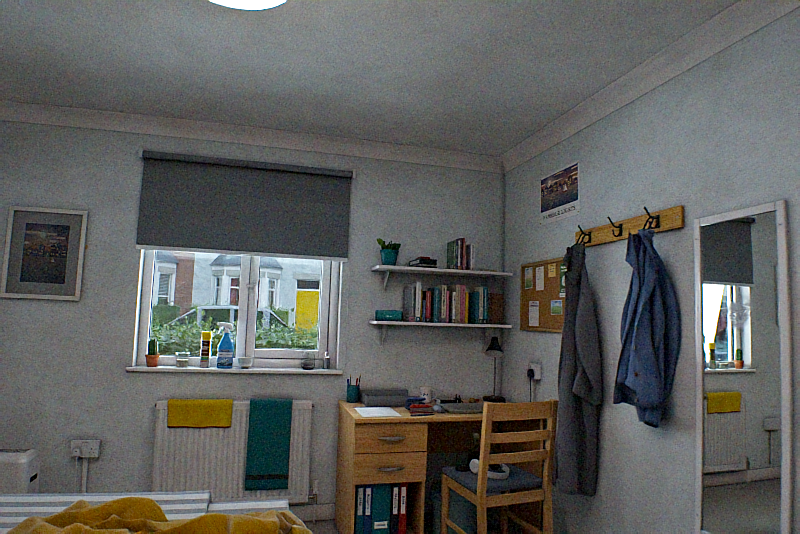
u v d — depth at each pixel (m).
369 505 2.649
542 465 2.927
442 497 2.713
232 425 2.940
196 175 3.078
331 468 3.152
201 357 3.019
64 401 2.790
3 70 2.389
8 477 2.362
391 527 2.656
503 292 3.556
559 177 2.943
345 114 2.895
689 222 1.997
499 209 3.613
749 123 1.747
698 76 1.979
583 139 2.732
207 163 3.102
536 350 3.081
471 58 2.216
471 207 3.557
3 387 2.711
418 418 2.691
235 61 2.302
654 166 2.203
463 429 3.337
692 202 1.987
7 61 2.298
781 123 1.626
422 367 3.364
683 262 2.016
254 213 3.147
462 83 2.460
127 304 2.924
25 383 2.743
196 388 2.985
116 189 2.960
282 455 2.984
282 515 1.662
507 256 3.529
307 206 3.239
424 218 3.457
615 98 2.454
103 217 2.928
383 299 3.334
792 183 1.582
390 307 3.342
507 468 2.627
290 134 3.210
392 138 3.265
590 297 2.492
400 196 3.426
